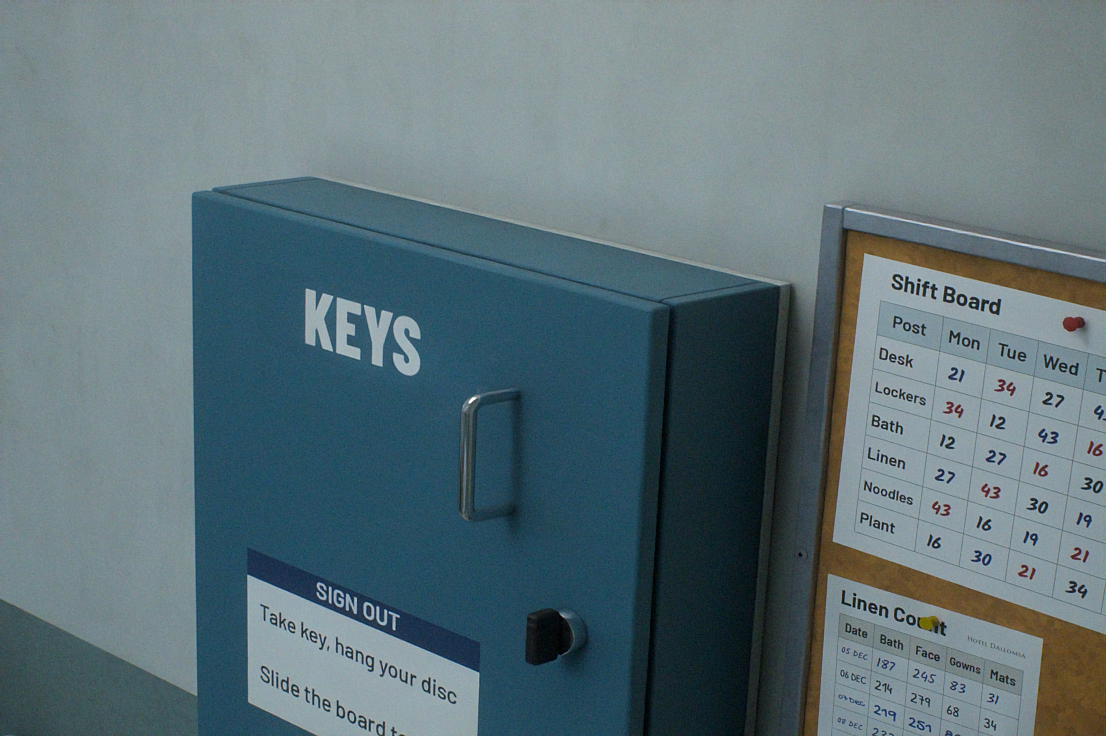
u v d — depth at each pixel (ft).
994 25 3.935
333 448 4.886
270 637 5.191
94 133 5.891
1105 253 3.852
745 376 4.353
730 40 4.352
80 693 6.522
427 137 5.005
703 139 4.451
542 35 4.696
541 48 4.706
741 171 4.401
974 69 3.982
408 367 4.656
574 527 4.413
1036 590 4.060
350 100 5.159
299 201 4.967
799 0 4.217
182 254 5.730
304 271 4.830
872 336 4.201
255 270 4.948
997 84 3.955
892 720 4.354
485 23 4.805
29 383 6.364
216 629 5.339
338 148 5.222
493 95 4.833
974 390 4.066
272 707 5.244
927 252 4.079
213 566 5.293
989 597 4.140
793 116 4.284
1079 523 3.967
